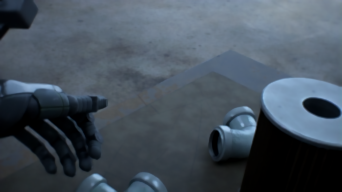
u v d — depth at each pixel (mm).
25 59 2123
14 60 2103
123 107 740
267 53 2489
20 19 350
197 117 726
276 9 3113
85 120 527
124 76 2096
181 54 2353
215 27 2708
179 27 2644
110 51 2290
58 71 2065
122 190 568
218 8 2985
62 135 543
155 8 2852
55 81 1990
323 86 534
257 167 505
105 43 2359
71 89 1951
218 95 790
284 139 465
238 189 594
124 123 689
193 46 2450
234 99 785
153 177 523
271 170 488
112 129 673
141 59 2256
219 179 607
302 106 490
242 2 3144
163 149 647
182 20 2738
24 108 437
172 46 2420
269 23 2872
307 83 536
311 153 455
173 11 2844
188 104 755
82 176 580
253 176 520
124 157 622
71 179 573
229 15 2902
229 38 2597
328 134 449
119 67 2162
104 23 2570
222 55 943
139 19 2675
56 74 2041
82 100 497
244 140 625
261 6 3124
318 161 459
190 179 600
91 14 2659
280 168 480
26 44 2251
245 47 2520
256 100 791
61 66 2106
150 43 2420
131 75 2112
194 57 2342
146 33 2521
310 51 2585
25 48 2215
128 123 690
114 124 684
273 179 485
